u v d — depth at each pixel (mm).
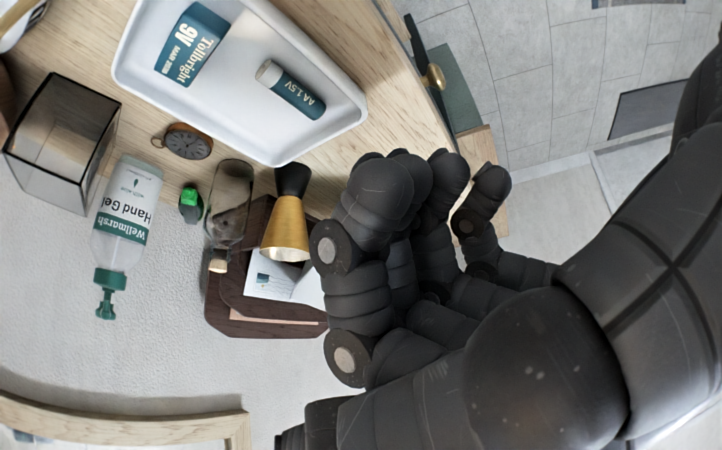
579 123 1140
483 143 696
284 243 198
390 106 175
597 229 1221
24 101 88
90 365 157
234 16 101
